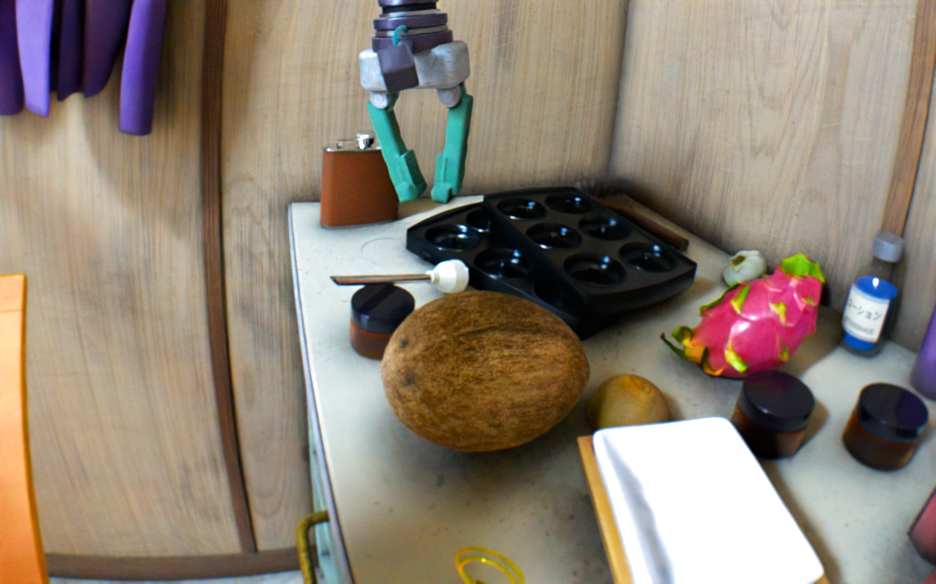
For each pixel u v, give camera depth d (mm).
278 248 590
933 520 143
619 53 797
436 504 214
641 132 742
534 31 728
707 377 336
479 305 272
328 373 310
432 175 675
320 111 606
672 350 373
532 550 189
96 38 438
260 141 576
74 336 473
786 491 218
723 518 188
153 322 520
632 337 391
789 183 505
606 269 459
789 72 524
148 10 454
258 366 579
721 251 565
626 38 797
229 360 562
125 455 492
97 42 439
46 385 451
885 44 424
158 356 521
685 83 671
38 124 461
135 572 473
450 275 427
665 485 215
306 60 596
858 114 443
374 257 489
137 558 481
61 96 414
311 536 612
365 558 174
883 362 332
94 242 490
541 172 749
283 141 588
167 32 524
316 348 334
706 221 605
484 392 233
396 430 267
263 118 577
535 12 727
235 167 564
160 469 513
